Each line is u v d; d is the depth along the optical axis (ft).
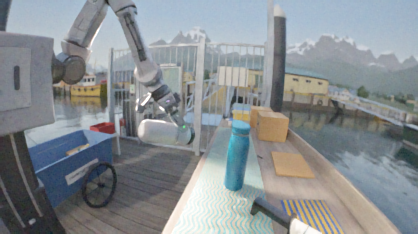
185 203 1.427
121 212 3.952
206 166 2.228
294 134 3.241
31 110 0.767
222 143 3.223
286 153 2.684
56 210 3.073
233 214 1.298
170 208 4.539
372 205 0.812
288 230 0.938
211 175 1.991
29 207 0.912
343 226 0.930
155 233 3.446
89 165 3.740
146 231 3.455
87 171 3.470
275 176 1.977
